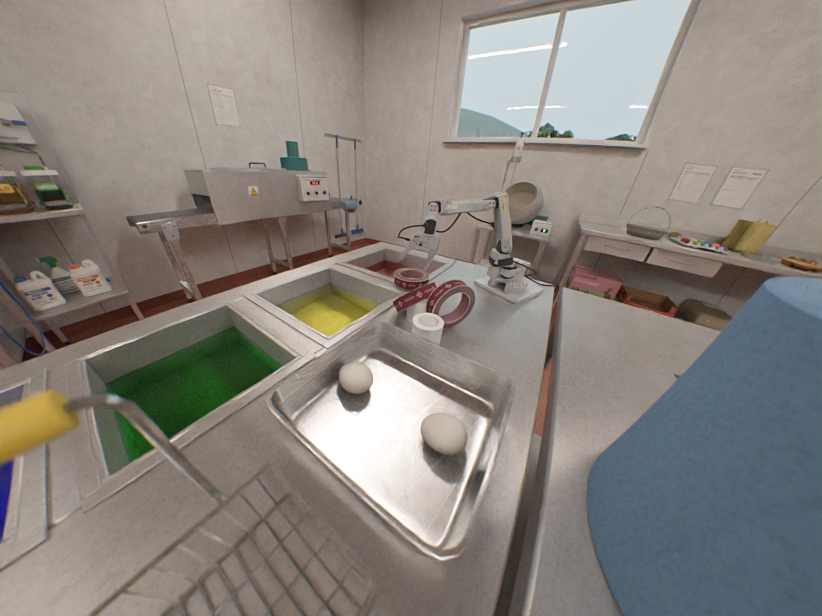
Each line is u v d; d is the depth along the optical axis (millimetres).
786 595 82
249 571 162
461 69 2433
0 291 1003
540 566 171
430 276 701
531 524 213
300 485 220
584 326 502
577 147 2101
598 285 2050
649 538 136
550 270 2701
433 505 208
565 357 407
